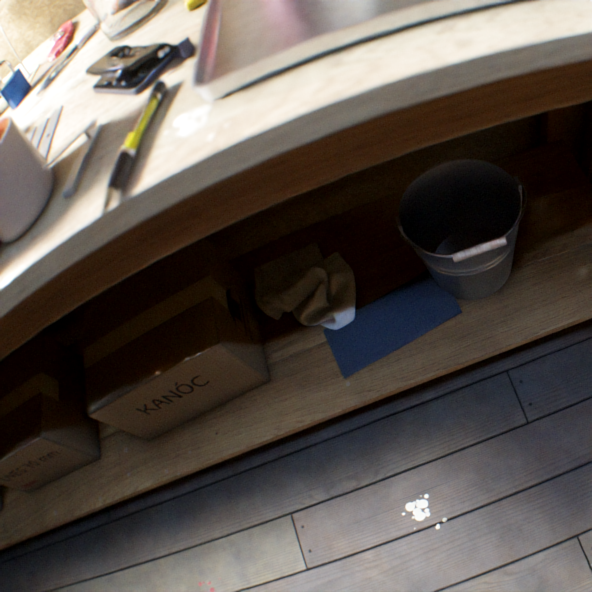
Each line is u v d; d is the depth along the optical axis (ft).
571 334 3.966
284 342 3.120
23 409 2.188
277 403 2.957
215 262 2.728
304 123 0.956
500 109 1.280
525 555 3.317
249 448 2.861
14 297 0.823
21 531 2.415
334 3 1.089
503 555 3.314
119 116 0.973
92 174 0.890
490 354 3.134
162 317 2.460
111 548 3.113
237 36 1.053
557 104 1.343
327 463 3.526
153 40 1.126
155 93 0.940
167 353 2.378
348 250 3.400
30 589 2.795
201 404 2.802
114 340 2.397
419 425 3.661
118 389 2.282
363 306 3.226
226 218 1.172
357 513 3.393
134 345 2.391
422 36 1.026
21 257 0.799
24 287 0.827
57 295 1.013
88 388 2.275
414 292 3.263
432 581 3.227
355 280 3.306
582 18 1.060
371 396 2.993
